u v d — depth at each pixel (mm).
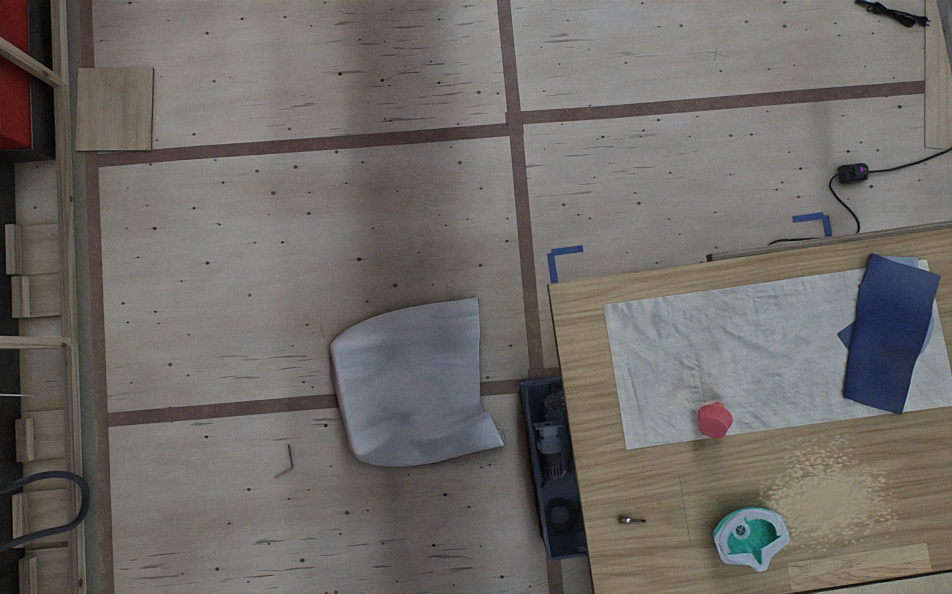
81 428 1888
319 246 1935
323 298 1923
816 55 1989
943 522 1174
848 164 1931
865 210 1951
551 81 1978
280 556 1864
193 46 1982
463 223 1943
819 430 1186
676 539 1169
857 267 1210
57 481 1878
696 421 1185
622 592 1161
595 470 1178
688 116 1972
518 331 1918
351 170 1954
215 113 1966
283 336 1914
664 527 1171
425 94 1973
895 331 1183
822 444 1183
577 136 1965
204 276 1927
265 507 1874
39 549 1850
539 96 1975
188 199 1945
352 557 1864
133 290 1922
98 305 1916
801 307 1202
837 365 1194
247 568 1861
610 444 1182
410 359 1830
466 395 1891
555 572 1863
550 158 1959
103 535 1864
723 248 1940
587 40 1989
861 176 1905
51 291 1909
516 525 1873
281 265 1930
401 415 1819
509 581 1861
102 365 1903
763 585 1163
